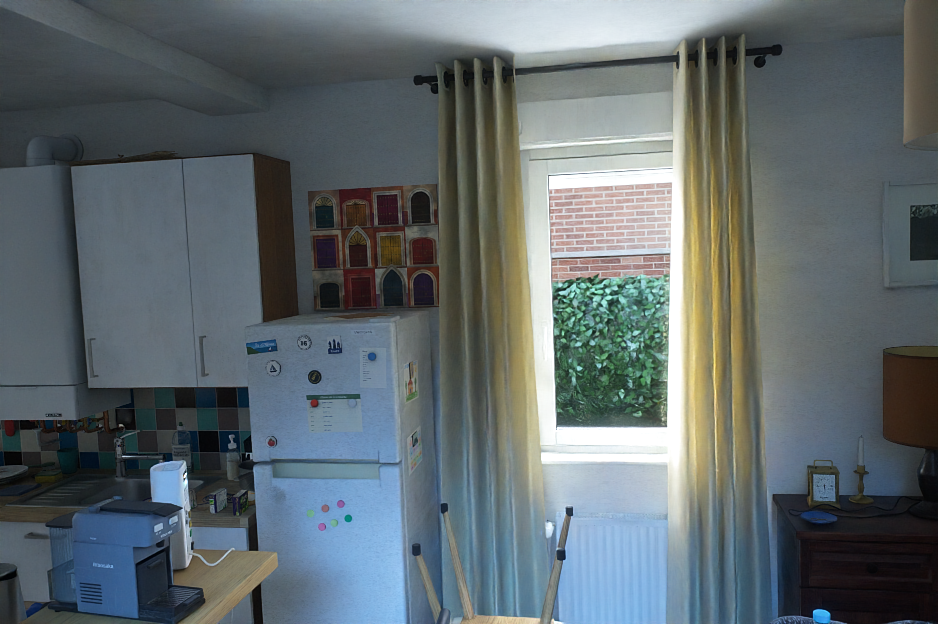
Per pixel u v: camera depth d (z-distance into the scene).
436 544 3.286
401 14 2.419
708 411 2.906
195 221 3.120
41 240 3.221
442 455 3.128
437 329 3.334
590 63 2.944
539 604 3.242
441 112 3.015
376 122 3.306
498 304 3.171
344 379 2.774
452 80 3.054
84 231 3.215
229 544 2.936
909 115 1.231
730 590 2.944
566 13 2.477
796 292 3.054
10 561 3.123
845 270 3.014
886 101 2.937
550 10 2.440
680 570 2.990
